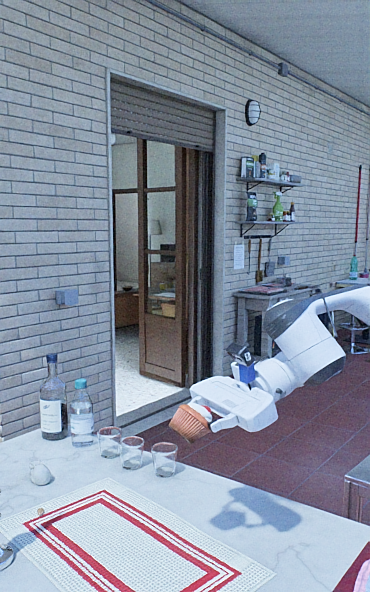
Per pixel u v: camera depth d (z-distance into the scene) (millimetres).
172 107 3450
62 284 2761
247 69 3976
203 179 3887
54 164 2642
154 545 1050
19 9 2393
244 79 3954
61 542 1059
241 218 4129
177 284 4147
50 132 2600
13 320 2542
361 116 5988
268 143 4357
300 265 5106
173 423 941
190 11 3365
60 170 2673
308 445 3183
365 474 1474
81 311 2886
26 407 2657
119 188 9266
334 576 963
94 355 3002
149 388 4276
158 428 3439
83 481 1315
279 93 4408
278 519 1149
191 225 4046
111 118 3021
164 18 3175
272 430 3413
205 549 1038
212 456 3026
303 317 976
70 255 2783
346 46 4088
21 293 2563
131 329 6675
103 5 2786
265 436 3316
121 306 5940
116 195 12058
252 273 4361
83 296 2887
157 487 1286
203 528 1113
